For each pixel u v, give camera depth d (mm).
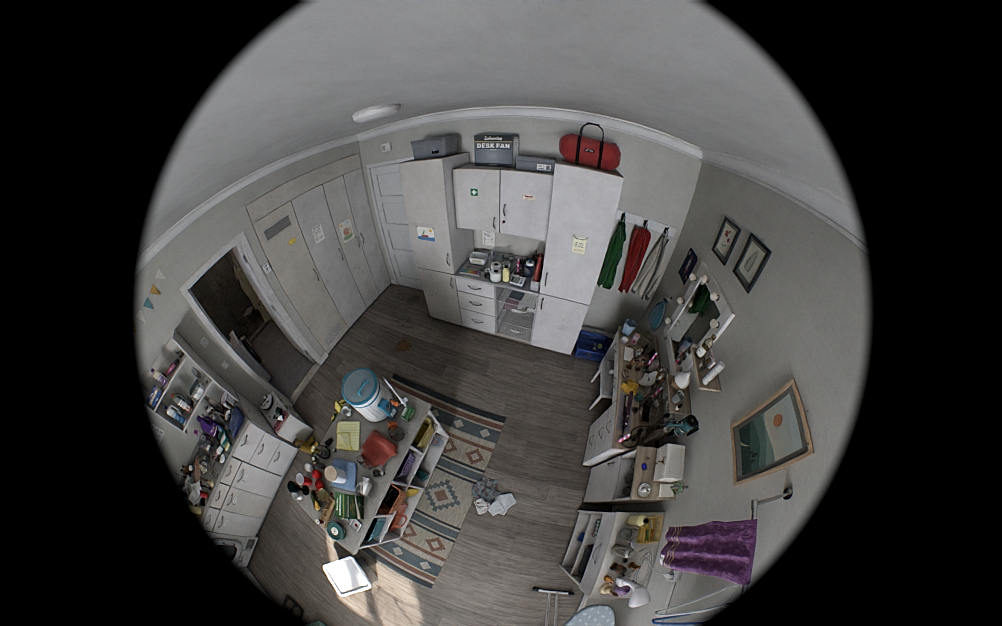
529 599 797
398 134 1918
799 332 350
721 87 155
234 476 615
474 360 2711
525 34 226
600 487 1322
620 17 101
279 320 1856
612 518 869
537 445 1984
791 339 394
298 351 2595
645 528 699
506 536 1315
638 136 1314
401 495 1170
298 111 355
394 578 844
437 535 1276
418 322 3129
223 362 999
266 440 1127
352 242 2663
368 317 3174
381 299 3473
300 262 1919
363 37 138
